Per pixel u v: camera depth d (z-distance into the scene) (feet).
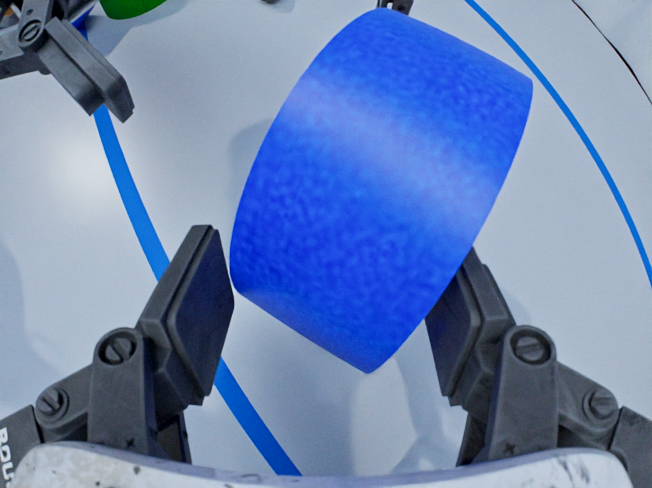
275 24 1.111
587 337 0.950
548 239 1.009
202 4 1.124
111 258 0.914
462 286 0.237
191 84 1.041
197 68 1.055
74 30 0.242
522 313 0.954
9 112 0.993
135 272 0.912
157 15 1.107
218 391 0.863
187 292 0.247
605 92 1.200
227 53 1.073
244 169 0.990
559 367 0.191
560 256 1.001
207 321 0.286
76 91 0.270
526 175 1.050
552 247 1.005
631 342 0.955
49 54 0.251
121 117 0.329
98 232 0.926
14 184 0.935
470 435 0.213
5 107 0.997
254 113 1.029
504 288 0.966
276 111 1.034
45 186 0.942
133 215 0.943
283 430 0.853
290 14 1.126
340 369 0.896
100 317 0.878
